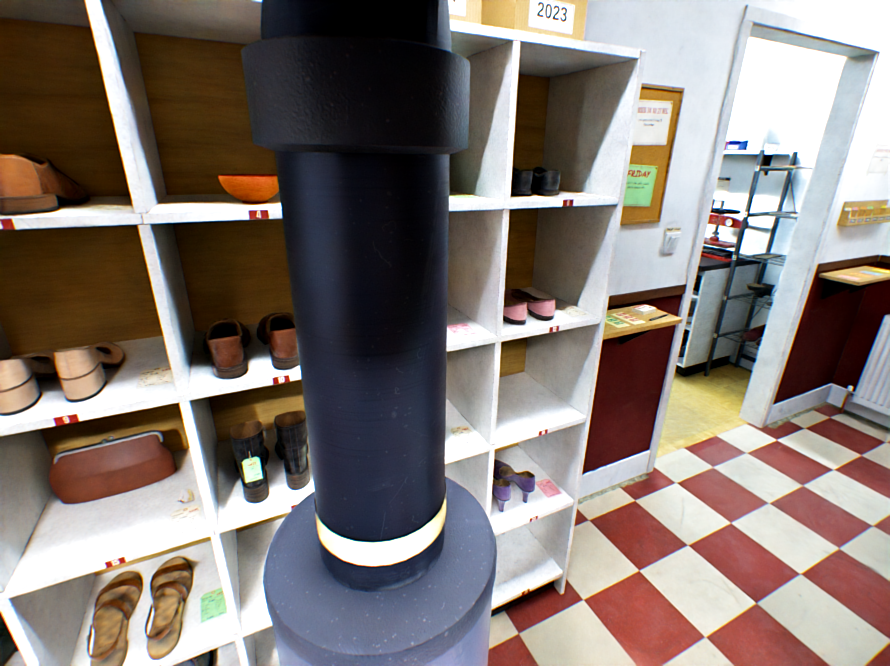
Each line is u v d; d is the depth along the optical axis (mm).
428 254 71
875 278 2464
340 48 53
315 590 91
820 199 2376
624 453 2273
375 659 80
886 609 1712
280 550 99
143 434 1086
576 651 1543
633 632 1609
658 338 2082
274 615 87
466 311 1306
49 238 971
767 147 3129
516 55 942
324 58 54
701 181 1858
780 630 1627
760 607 1709
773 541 2004
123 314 1080
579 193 1300
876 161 2406
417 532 88
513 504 1549
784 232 3241
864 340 2913
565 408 1493
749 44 3266
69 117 921
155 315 1111
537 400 1538
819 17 1843
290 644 85
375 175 62
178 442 1240
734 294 3383
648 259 1873
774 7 1715
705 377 3482
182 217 772
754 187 2977
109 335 1082
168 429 1217
